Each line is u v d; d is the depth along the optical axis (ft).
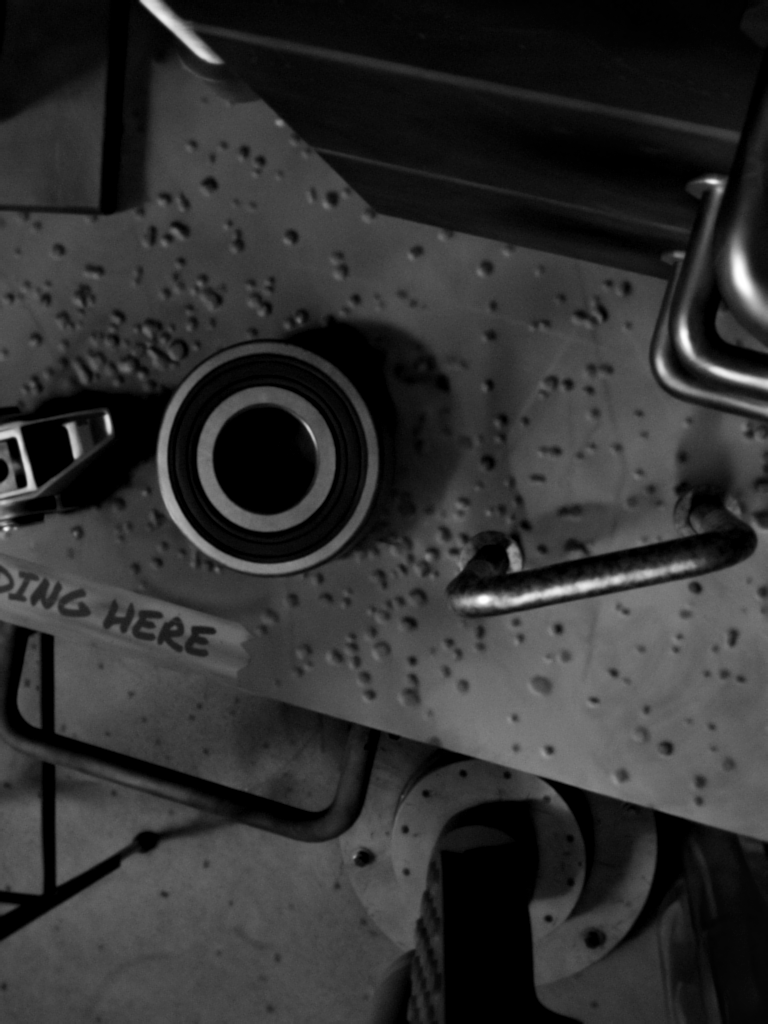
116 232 1.078
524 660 1.019
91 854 4.464
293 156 1.034
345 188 1.025
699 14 0.359
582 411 0.992
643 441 0.982
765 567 0.967
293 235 1.039
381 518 1.039
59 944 4.525
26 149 1.057
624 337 0.979
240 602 1.076
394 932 4.039
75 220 1.086
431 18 0.433
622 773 1.006
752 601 0.971
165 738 4.357
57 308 1.097
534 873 3.506
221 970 4.373
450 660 1.034
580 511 0.998
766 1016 3.921
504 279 0.999
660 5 0.360
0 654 1.156
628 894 3.841
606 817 3.840
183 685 4.324
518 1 0.391
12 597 1.128
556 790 3.670
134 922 4.443
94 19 1.033
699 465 0.973
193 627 1.086
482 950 0.347
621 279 0.976
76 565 1.112
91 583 1.107
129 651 1.106
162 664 1.099
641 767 1.002
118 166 1.072
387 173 0.784
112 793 4.424
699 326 0.566
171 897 4.399
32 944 4.552
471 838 3.539
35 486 1.019
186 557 1.085
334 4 0.447
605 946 3.872
